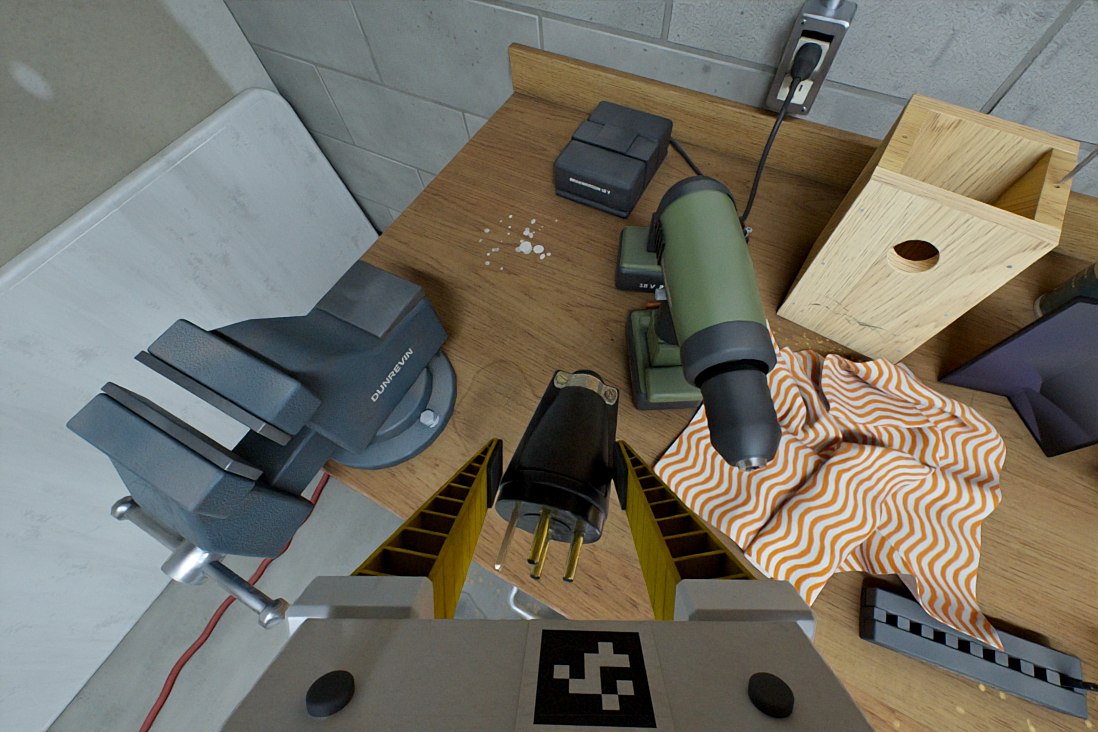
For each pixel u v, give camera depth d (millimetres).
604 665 67
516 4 668
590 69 673
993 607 397
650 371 440
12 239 819
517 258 597
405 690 62
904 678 375
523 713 59
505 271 587
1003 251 352
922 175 448
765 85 597
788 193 639
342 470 470
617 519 440
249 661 1163
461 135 946
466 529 132
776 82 547
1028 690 350
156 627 1205
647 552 130
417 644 71
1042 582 405
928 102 409
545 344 534
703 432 476
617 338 535
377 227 1486
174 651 1178
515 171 676
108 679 1154
